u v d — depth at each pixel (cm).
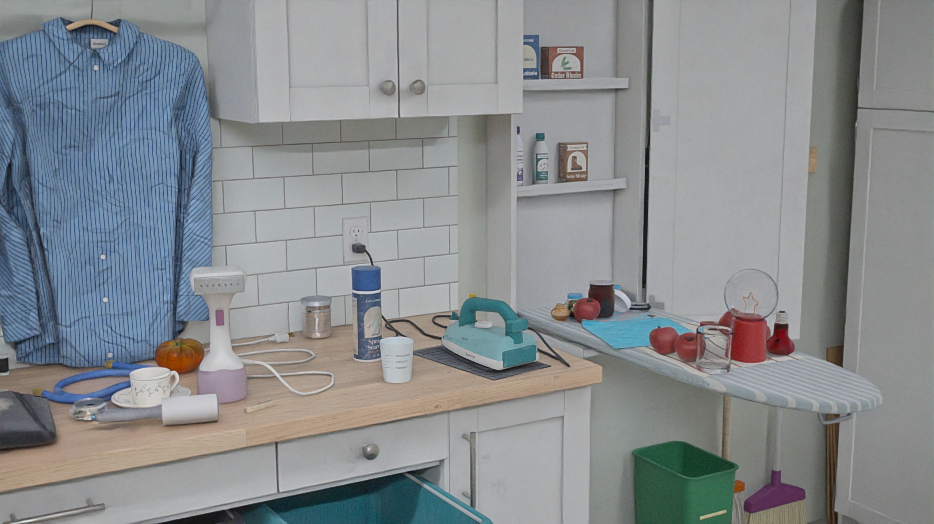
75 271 247.5
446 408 232.5
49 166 241.8
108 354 251.7
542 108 309.7
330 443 225.2
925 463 344.2
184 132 254.8
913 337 343.5
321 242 283.6
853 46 367.2
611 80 312.4
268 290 278.6
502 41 263.5
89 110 243.7
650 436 349.9
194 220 256.5
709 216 314.9
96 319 250.8
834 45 362.9
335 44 243.8
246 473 217.2
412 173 293.4
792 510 377.8
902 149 340.4
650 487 336.2
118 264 251.7
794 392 233.0
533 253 315.8
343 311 289.7
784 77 307.9
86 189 248.8
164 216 253.2
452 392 232.8
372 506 260.9
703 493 323.4
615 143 323.3
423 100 255.6
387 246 293.1
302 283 282.8
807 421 384.4
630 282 323.6
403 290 297.5
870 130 349.0
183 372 245.8
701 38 305.9
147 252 253.3
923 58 330.9
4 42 233.4
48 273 244.0
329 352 264.2
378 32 247.5
